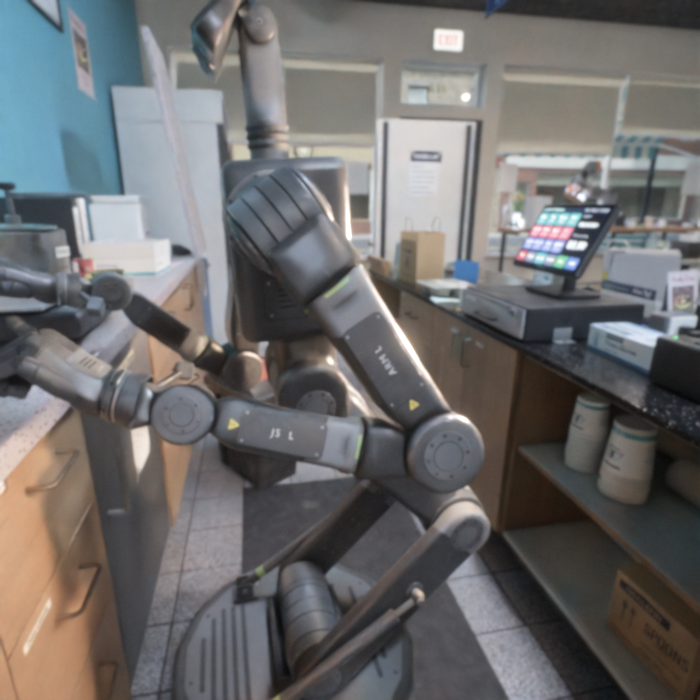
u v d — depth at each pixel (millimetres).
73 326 886
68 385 478
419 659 1234
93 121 2932
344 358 530
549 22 5081
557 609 1377
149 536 1268
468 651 1257
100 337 950
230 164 575
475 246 5676
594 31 5202
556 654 1252
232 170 574
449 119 5172
